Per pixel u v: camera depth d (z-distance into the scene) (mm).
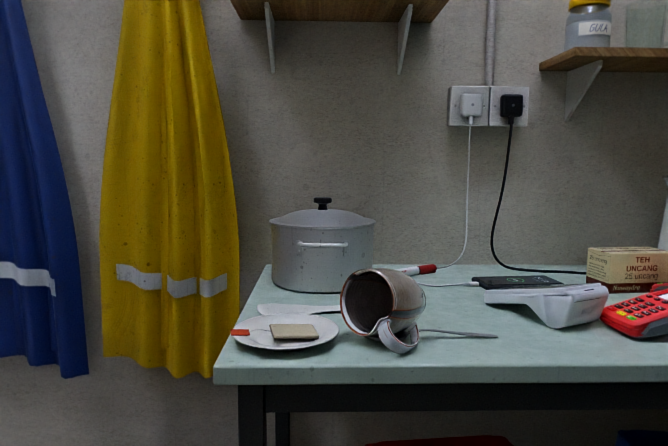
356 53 1099
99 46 1081
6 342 1093
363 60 1101
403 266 1132
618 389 625
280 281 920
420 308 648
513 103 1065
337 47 1096
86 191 1117
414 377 581
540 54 1111
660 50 959
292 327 663
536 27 1104
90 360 1164
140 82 1034
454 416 1208
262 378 576
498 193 1146
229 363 579
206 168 1049
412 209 1144
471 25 1099
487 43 1089
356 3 963
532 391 622
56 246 1055
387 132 1122
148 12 1007
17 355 1157
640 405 629
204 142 1041
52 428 1181
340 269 887
